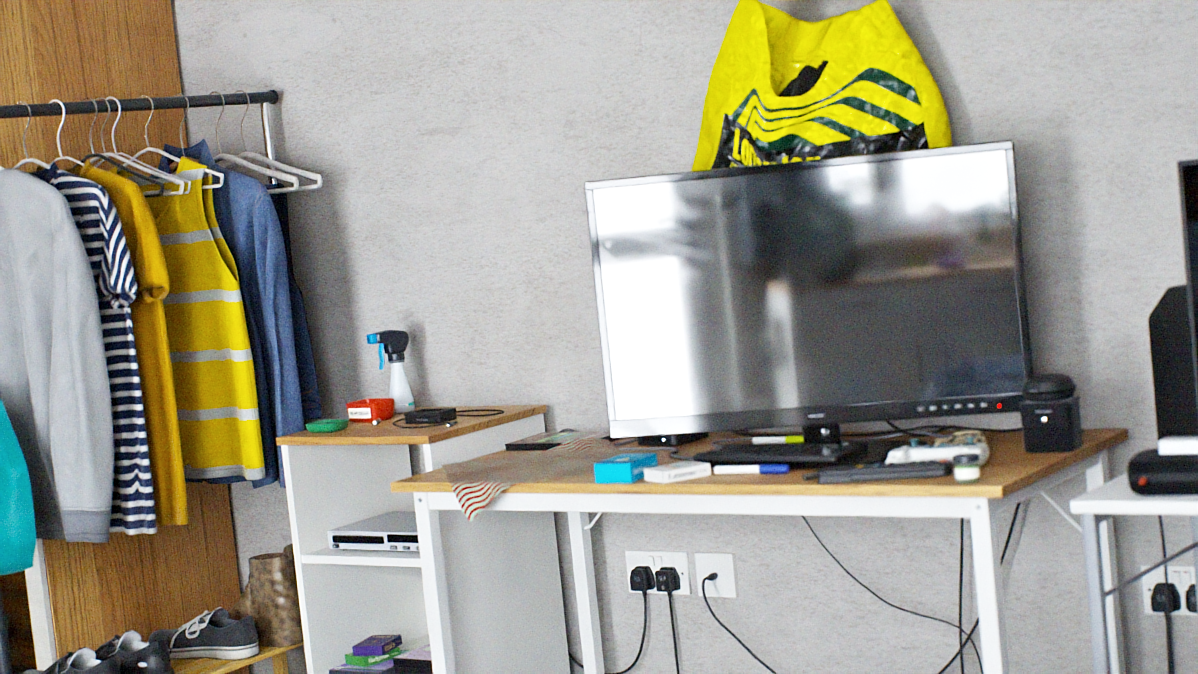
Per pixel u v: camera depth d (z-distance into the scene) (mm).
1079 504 3127
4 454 3867
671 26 4127
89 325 3910
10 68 4451
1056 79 3704
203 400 4349
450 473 3934
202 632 4386
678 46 4123
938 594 3960
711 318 3692
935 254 3586
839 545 4064
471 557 4146
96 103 4244
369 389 4676
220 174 4255
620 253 3720
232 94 4564
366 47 4558
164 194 4200
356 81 4586
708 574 4223
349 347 4693
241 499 4938
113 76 4684
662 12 4134
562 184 4318
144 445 4023
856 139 3759
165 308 4375
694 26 4097
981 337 3582
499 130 4389
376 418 4348
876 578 4029
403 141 4534
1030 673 3876
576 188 4300
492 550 4201
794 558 4124
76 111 4202
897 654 4024
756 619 4190
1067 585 3813
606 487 3637
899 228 3596
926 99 3740
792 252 3645
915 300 3603
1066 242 3732
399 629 4523
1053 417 3467
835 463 3525
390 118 4546
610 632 4393
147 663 4130
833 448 3601
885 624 4030
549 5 4280
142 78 4755
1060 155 3718
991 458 3493
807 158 3768
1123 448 3722
